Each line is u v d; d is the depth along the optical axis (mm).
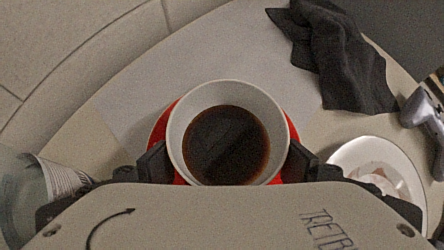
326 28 191
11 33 88
